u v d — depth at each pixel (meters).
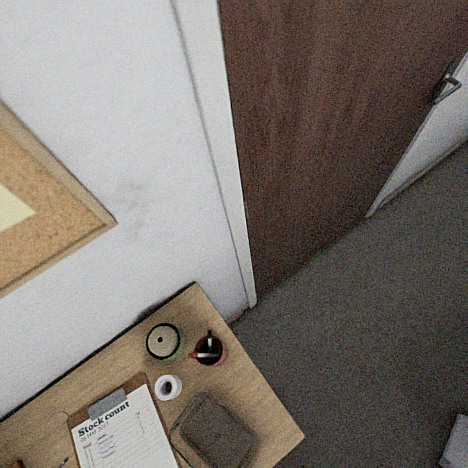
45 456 0.729
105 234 0.513
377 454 1.346
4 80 0.275
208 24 0.341
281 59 0.469
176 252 0.714
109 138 0.384
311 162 0.814
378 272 1.713
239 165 0.614
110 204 0.469
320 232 1.461
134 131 0.399
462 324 1.550
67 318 0.633
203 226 0.702
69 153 0.365
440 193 1.900
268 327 1.636
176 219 0.612
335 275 1.729
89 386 0.791
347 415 1.422
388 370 1.489
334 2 0.451
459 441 1.243
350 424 1.405
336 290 1.690
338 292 1.684
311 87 0.569
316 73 0.548
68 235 0.440
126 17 0.298
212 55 0.373
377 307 1.628
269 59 0.454
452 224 1.800
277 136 0.620
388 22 0.568
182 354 0.804
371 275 1.709
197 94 0.405
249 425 0.718
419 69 0.802
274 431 0.707
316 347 1.568
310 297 1.686
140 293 0.755
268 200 0.823
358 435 1.384
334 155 0.875
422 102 1.003
